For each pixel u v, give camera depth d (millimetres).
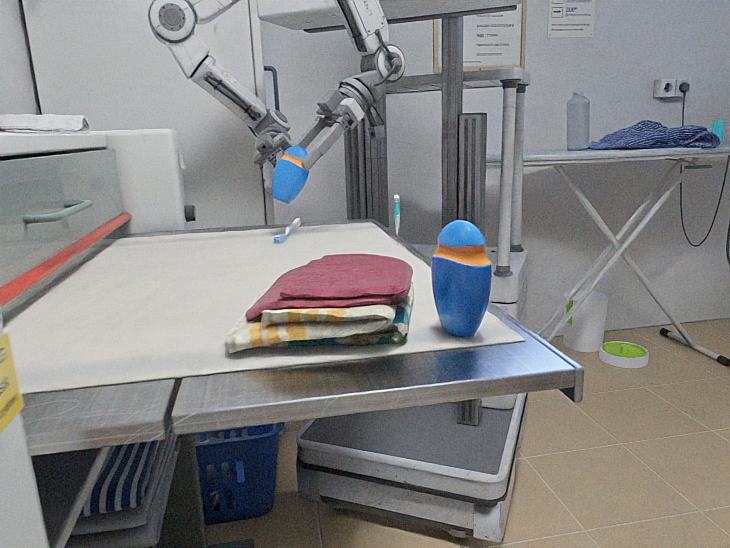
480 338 482
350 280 508
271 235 1001
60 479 505
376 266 558
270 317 453
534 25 2320
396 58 979
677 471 1634
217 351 473
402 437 1459
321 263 577
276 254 842
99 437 361
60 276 757
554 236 2567
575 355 2471
